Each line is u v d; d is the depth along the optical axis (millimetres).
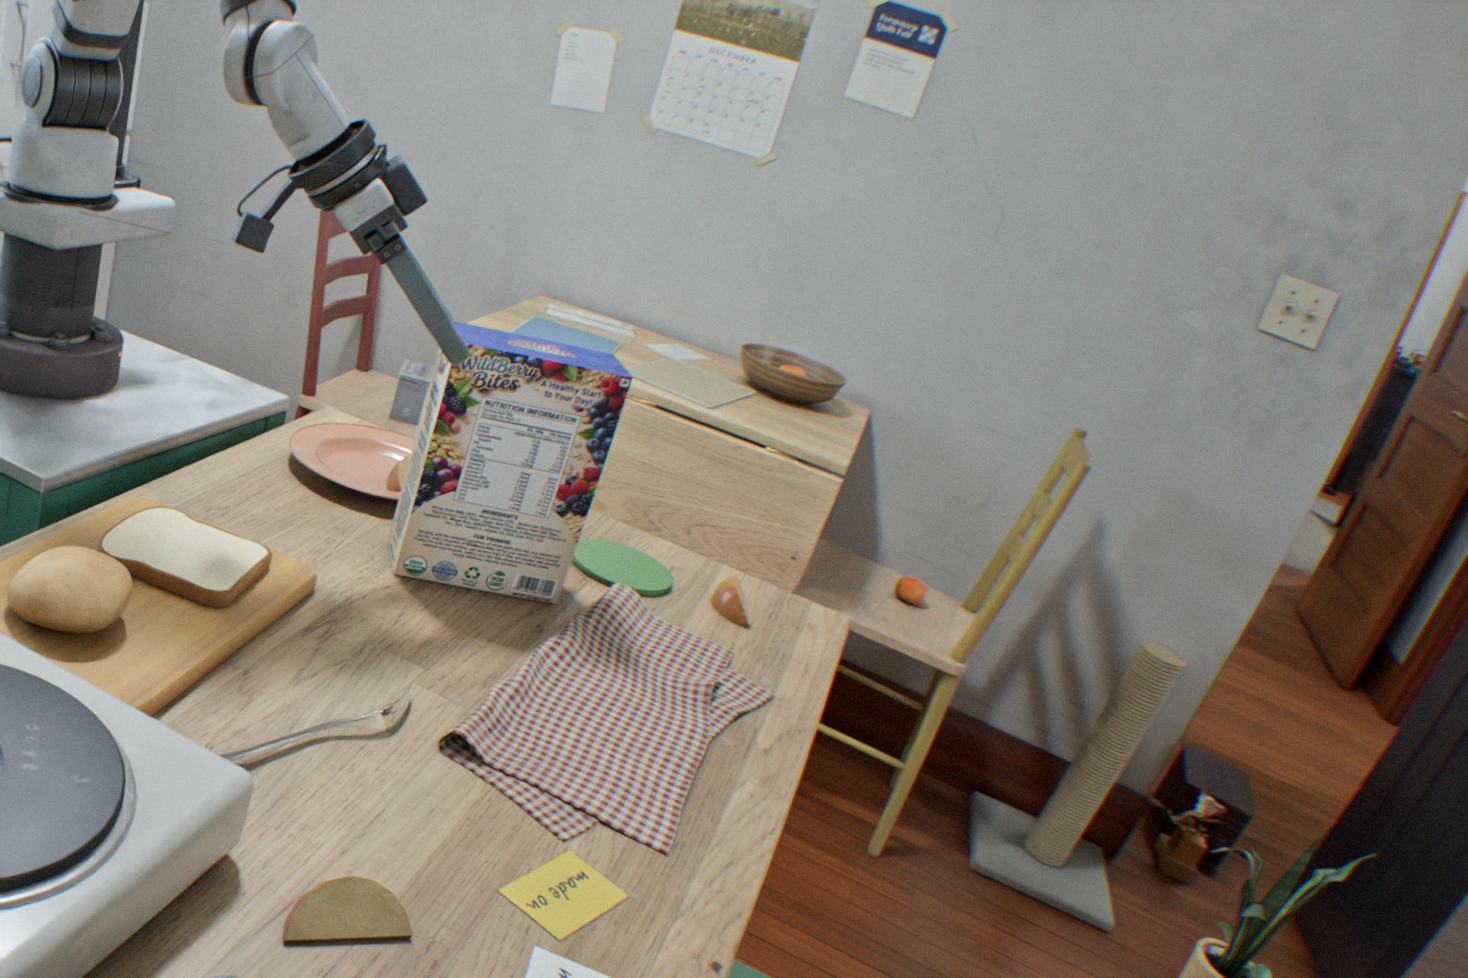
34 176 1109
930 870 2171
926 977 1896
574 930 621
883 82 2147
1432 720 1834
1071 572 2183
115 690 751
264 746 724
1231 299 1843
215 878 631
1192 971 1829
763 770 779
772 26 2250
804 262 2368
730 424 2098
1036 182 2019
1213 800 2155
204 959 579
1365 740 2927
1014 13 1946
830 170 2273
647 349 2465
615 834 700
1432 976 1633
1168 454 1997
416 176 2883
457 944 605
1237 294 1834
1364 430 5701
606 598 945
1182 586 2040
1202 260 1859
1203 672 2049
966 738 2403
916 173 2164
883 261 2261
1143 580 2089
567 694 834
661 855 686
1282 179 1723
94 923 528
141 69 3282
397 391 2664
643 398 2191
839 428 2179
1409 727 1914
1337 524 5088
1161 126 1838
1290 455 1842
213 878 631
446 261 2906
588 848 686
